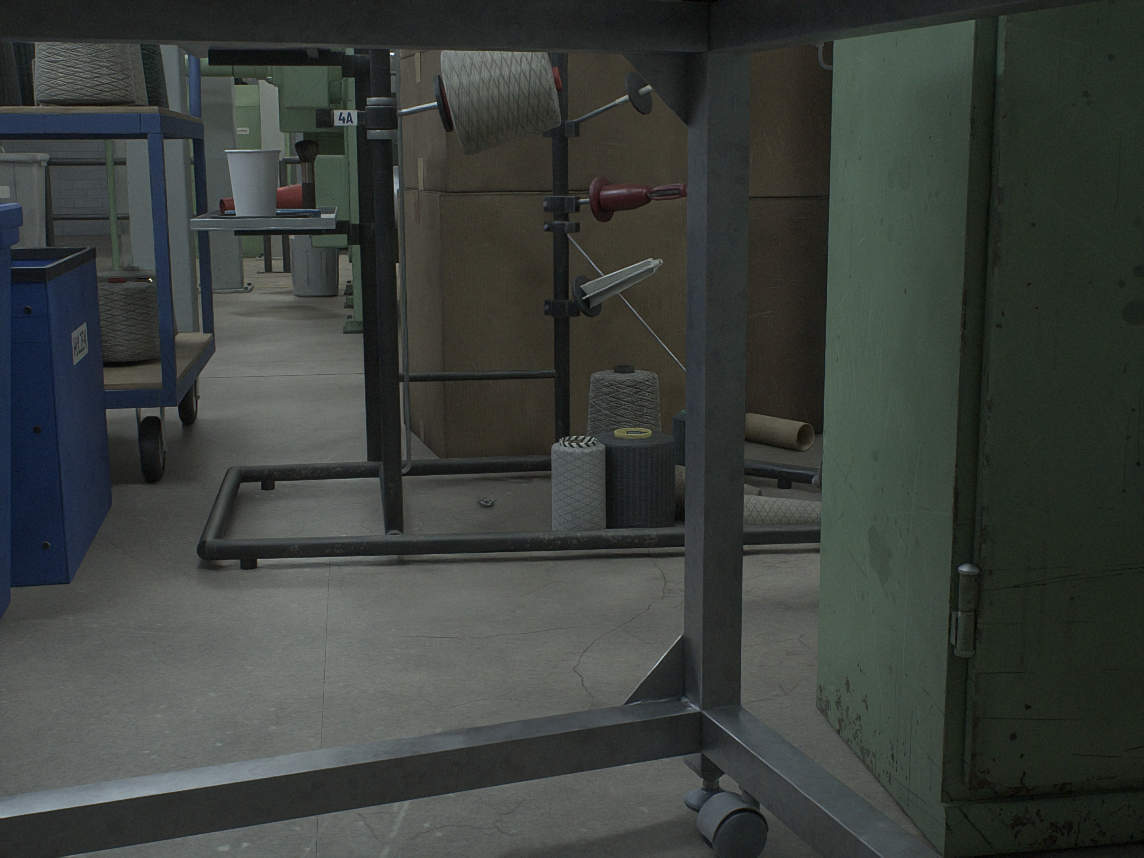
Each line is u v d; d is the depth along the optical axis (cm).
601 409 261.0
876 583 140.5
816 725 156.8
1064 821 127.3
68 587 209.0
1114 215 117.2
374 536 218.7
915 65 126.5
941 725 125.8
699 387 126.0
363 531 239.5
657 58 122.5
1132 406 120.5
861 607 145.0
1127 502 122.1
